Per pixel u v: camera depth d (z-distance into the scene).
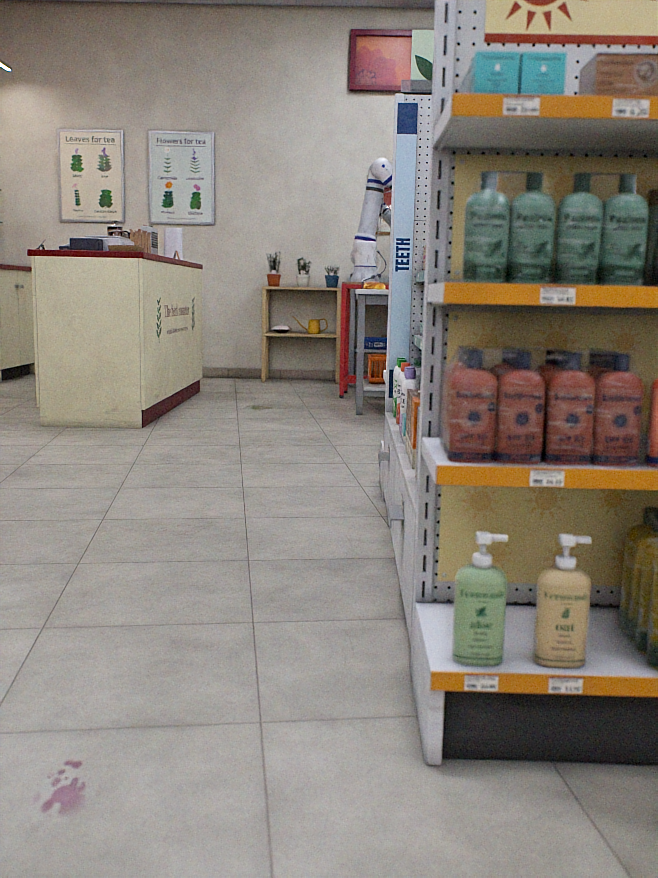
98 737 1.394
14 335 6.830
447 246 1.488
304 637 1.818
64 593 2.051
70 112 7.026
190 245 7.181
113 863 1.089
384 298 5.132
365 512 2.879
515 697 1.329
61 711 1.477
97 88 6.992
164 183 7.093
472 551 1.575
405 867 1.093
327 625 1.886
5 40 6.946
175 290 5.255
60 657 1.694
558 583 1.292
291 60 6.931
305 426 4.736
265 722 1.454
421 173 2.868
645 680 1.289
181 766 1.314
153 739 1.391
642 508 1.556
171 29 6.909
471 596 1.298
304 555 2.390
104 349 4.480
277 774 1.297
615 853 1.130
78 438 4.197
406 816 1.200
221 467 3.572
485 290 1.240
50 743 1.372
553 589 1.294
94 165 7.080
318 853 1.116
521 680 1.293
